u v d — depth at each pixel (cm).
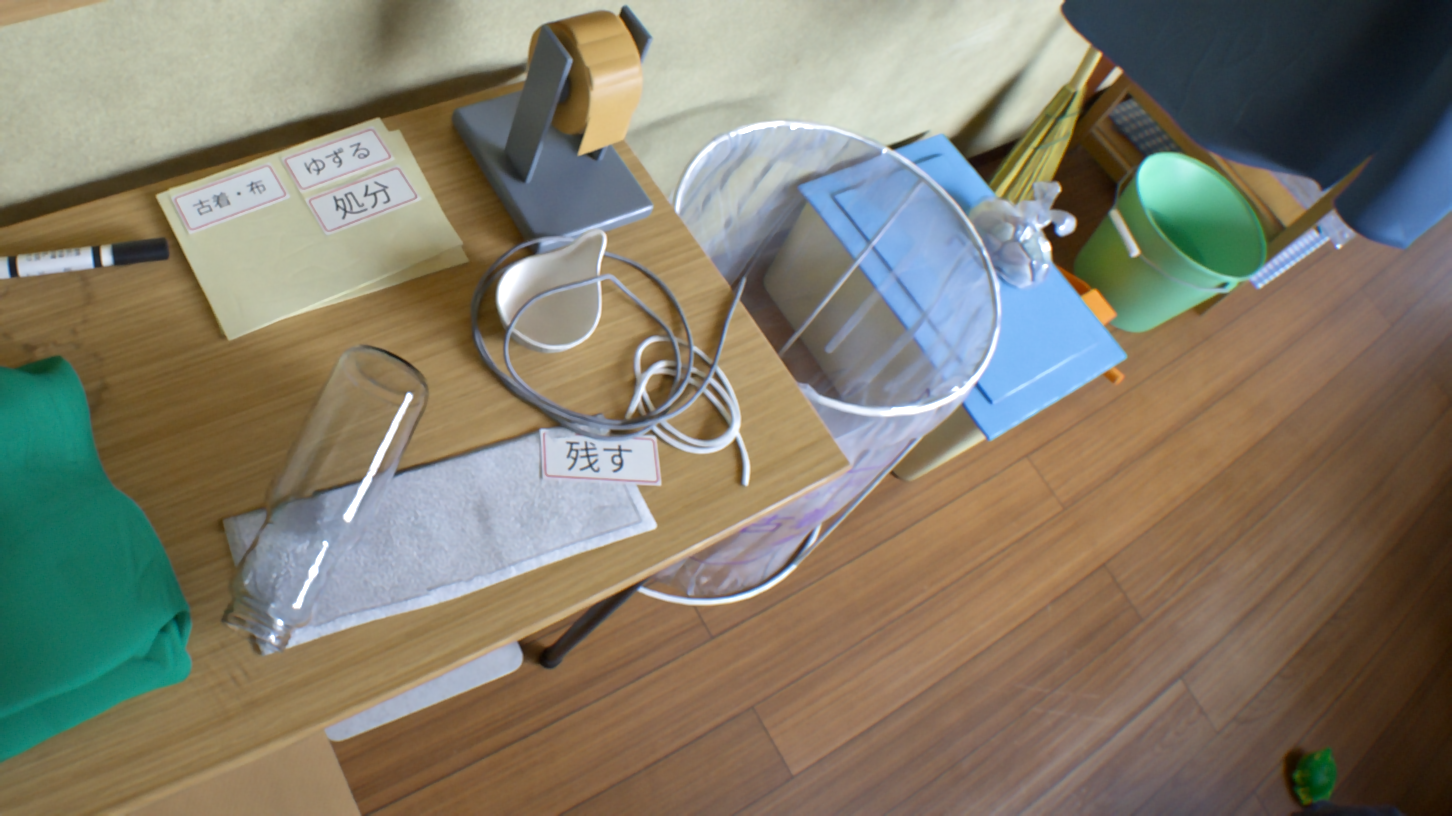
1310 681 142.7
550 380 79.7
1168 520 157.4
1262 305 187.8
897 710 135.6
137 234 82.7
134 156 86.8
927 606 145.0
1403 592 153.5
